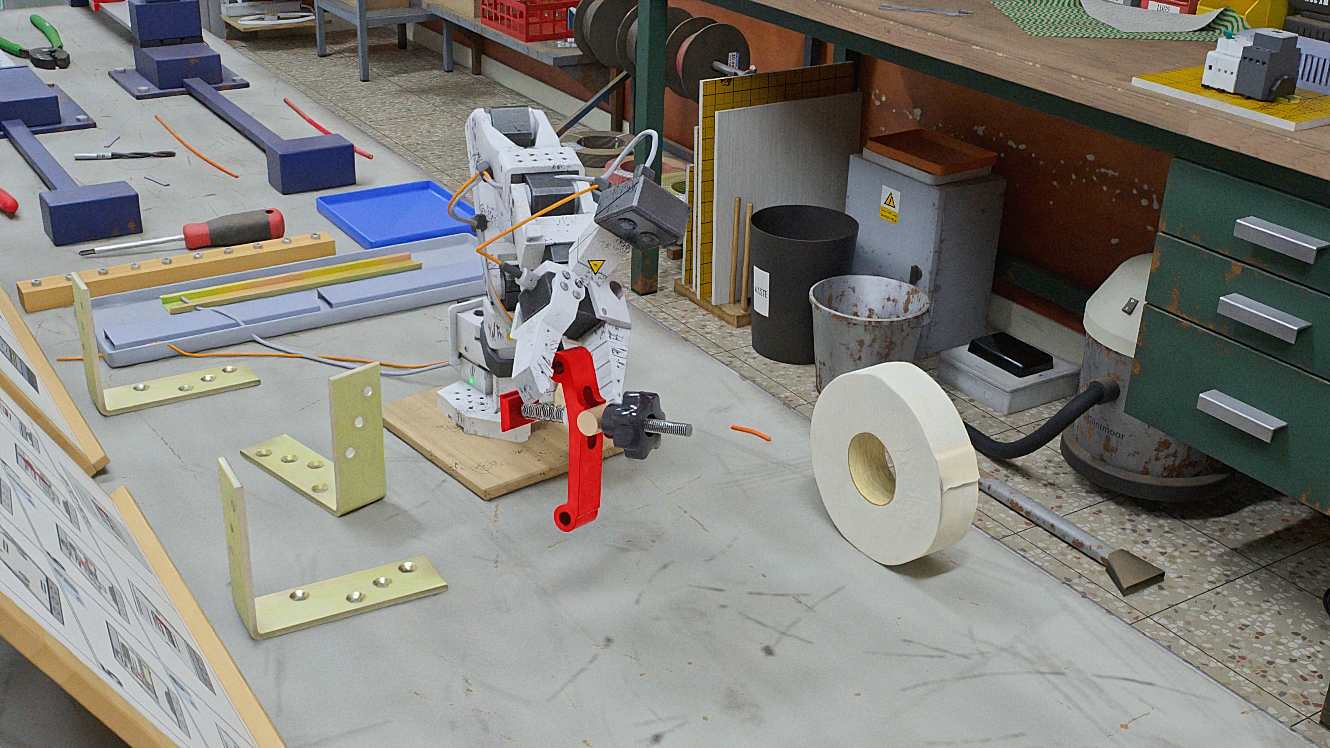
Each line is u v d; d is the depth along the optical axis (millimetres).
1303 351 2059
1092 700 878
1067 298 3203
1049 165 3245
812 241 3110
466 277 1422
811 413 3042
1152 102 2128
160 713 636
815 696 873
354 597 946
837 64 3489
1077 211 3205
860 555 1016
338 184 1701
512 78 5320
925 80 3522
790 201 3486
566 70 4596
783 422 1196
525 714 849
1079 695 882
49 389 1176
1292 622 2406
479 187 1078
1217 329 2174
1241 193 2091
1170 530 2660
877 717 857
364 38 5312
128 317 1333
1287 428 2107
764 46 4029
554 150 990
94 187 1536
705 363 1295
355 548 1004
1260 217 2073
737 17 4106
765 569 996
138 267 1399
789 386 3156
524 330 893
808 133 3448
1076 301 3183
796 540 1031
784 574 991
